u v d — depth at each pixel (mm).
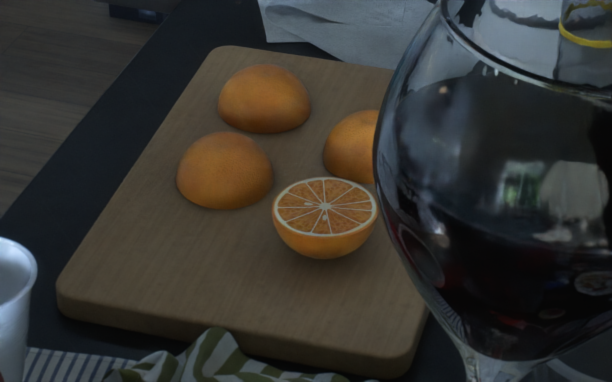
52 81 3128
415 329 1046
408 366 1037
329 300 1071
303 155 1226
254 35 1435
